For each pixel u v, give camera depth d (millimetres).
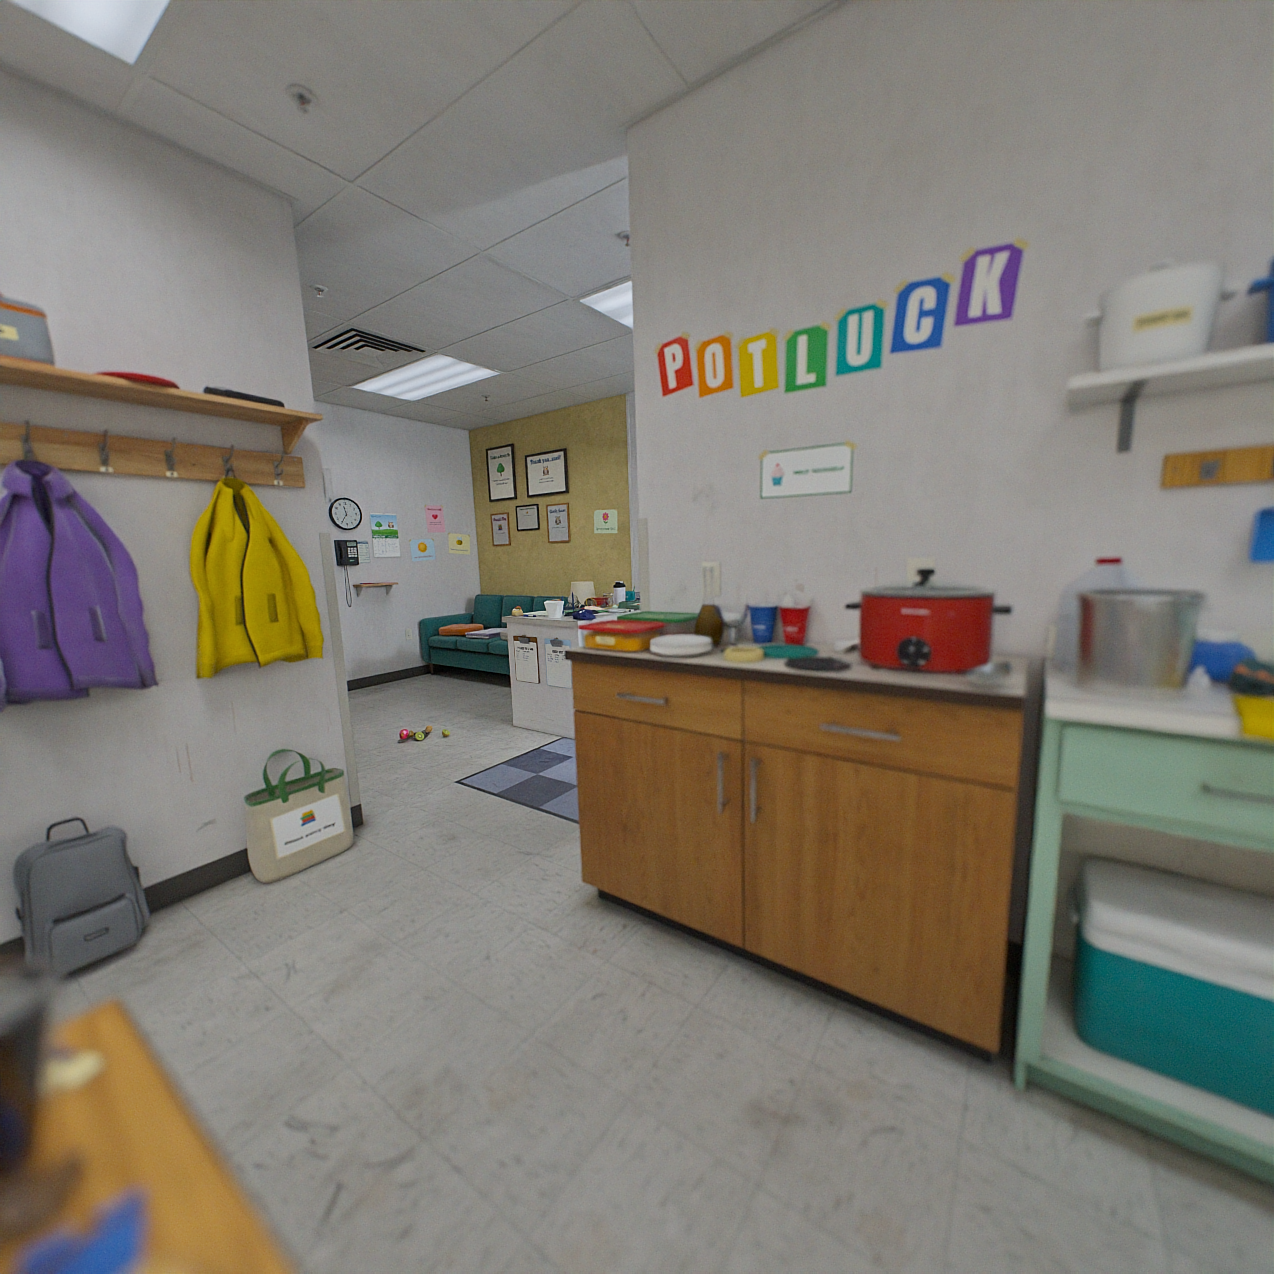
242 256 2051
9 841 1669
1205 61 1116
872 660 1341
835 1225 992
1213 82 1113
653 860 1697
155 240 1852
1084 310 1270
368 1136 1170
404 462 5550
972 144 1344
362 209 2241
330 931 1824
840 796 1330
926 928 1259
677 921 1767
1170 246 1179
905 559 1557
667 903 1689
